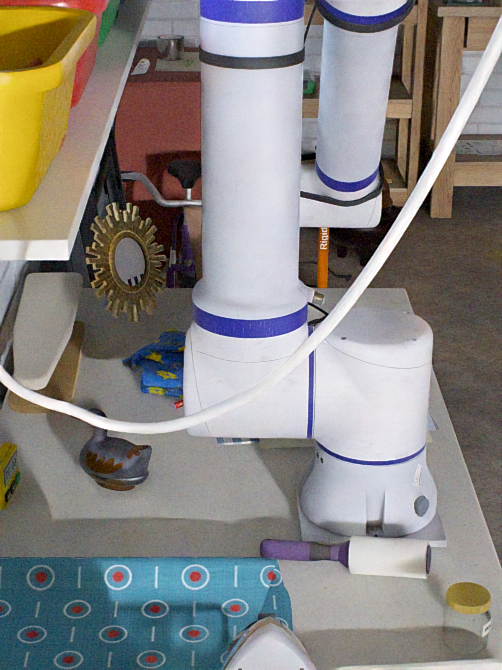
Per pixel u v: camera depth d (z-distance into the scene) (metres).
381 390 1.736
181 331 2.500
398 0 1.611
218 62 1.590
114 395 2.242
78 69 1.479
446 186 5.431
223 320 1.708
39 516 1.878
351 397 1.743
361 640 1.616
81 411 0.765
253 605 1.659
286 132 1.631
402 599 1.696
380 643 1.610
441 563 1.774
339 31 1.681
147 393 2.250
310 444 2.078
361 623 1.648
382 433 1.762
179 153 4.500
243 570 1.688
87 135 1.406
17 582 1.676
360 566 1.725
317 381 1.742
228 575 1.685
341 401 1.745
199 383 1.744
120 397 2.235
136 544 1.812
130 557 1.703
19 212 1.161
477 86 0.559
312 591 1.711
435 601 1.693
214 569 1.688
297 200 1.692
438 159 0.581
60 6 1.406
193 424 0.716
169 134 4.472
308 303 1.924
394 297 2.669
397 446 1.776
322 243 4.484
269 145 1.624
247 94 1.594
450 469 2.013
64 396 2.206
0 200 1.144
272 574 1.680
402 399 1.749
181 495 1.935
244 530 1.847
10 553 1.789
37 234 1.107
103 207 3.152
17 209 1.169
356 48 1.694
